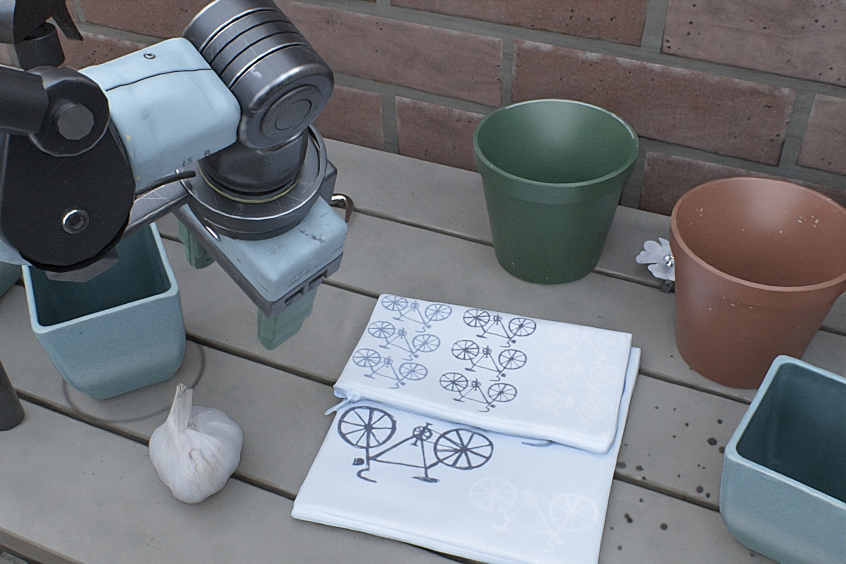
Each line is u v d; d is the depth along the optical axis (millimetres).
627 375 627
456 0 752
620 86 737
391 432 597
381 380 617
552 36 738
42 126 271
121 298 662
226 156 399
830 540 472
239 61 357
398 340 647
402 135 859
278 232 448
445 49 785
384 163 843
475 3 746
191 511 565
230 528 555
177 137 343
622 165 648
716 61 693
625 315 686
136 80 336
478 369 630
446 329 657
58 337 566
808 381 526
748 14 662
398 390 610
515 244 691
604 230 691
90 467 592
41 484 583
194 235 494
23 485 583
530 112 720
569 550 525
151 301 577
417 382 618
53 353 573
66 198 301
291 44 364
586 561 519
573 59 740
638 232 759
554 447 587
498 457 581
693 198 624
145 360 609
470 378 625
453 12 759
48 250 306
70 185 300
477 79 791
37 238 301
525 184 636
